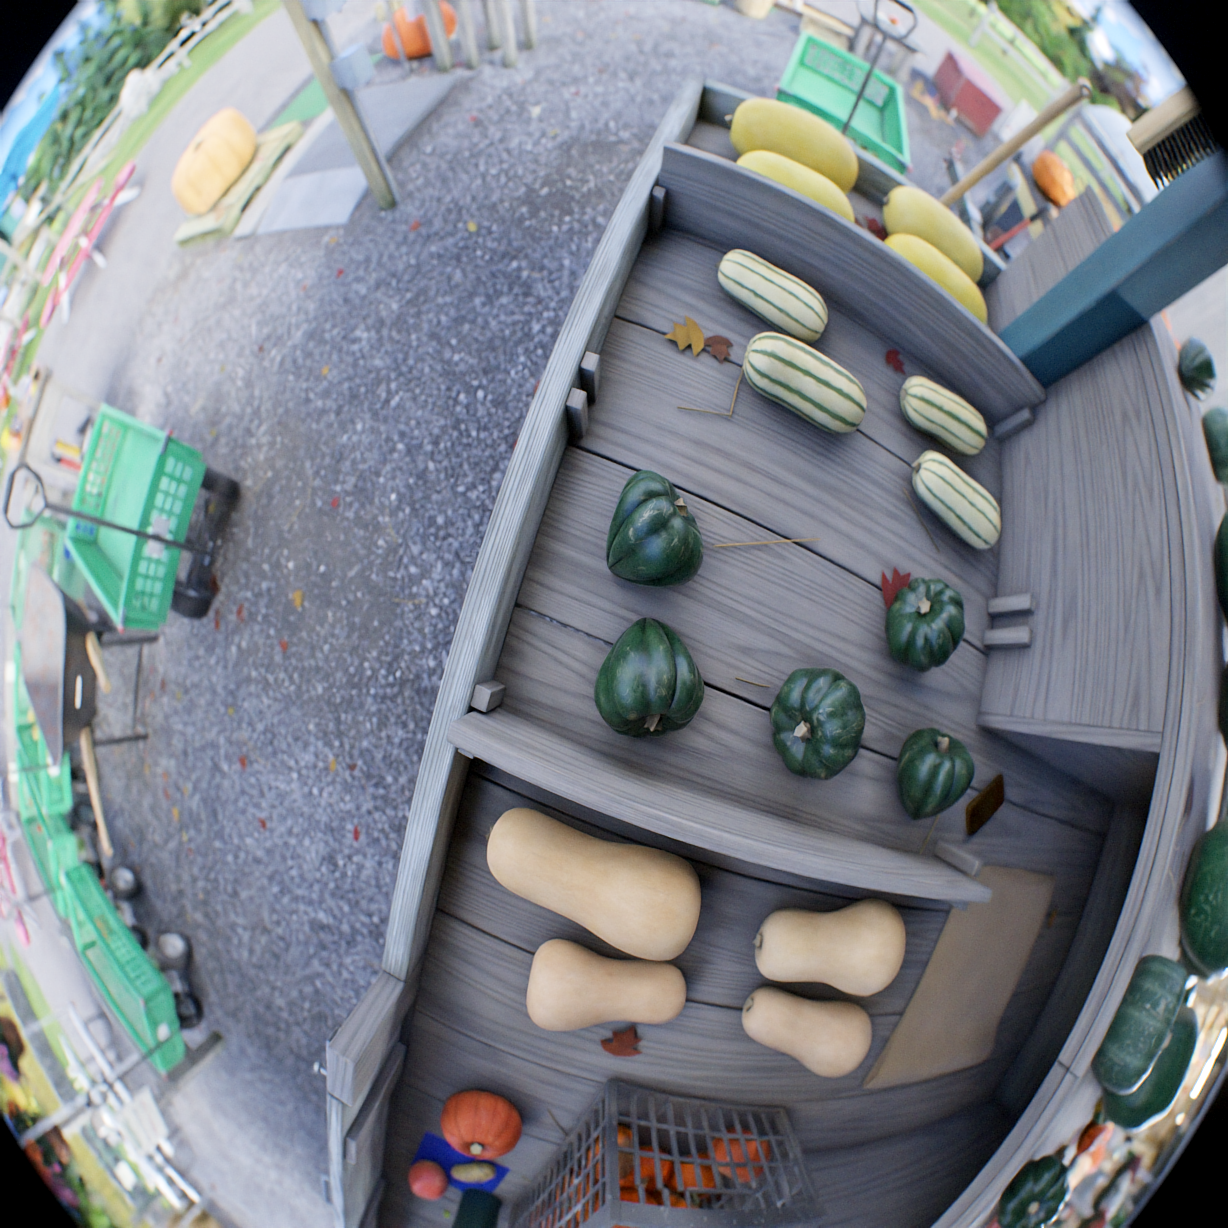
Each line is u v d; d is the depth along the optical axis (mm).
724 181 440
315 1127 1121
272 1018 1178
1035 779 497
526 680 512
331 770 1262
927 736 453
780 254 518
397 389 1356
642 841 500
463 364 1355
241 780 1256
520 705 511
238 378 1375
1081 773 424
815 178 434
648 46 1536
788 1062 471
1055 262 322
